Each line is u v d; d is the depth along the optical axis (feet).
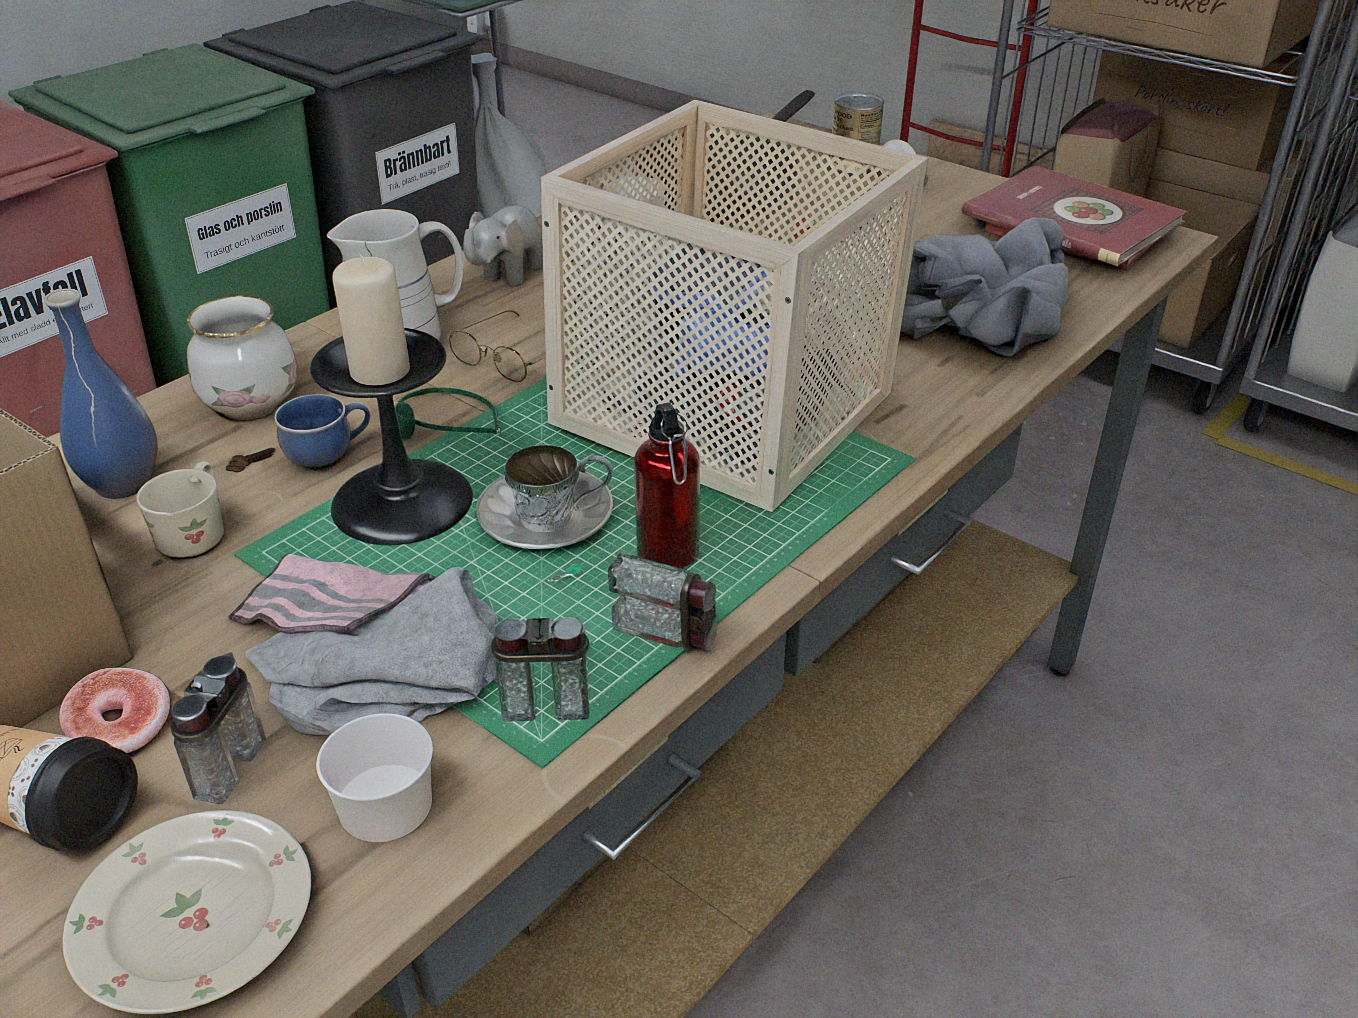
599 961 5.451
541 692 3.755
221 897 3.169
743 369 4.595
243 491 4.587
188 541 4.215
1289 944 6.428
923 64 13.481
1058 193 6.364
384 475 4.386
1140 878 6.752
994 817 7.084
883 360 4.917
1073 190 6.393
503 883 3.533
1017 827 7.027
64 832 3.202
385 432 4.304
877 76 13.913
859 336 4.625
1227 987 6.236
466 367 5.286
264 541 4.339
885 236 4.494
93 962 2.979
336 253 10.180
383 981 3.086
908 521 4.561
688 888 5.750
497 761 3.551
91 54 9.602
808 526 4.394
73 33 9.441
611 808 3.857
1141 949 6.408
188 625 4.011
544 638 3.488
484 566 4.226
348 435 4.666
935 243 5.763
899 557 4.822
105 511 4.494
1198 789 7.238
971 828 7.023
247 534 4.385
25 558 3.463
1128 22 9.243
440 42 9.768
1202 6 8.869
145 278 8.944
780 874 5.807
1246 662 8.068
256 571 4.224
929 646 7.020
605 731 3.640
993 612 7.244
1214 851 6.891
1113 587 8.661
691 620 3.784
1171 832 6.995
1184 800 7.175
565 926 5.591
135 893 3.171
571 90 16.825
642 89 16.239
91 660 3.760
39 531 3.466
